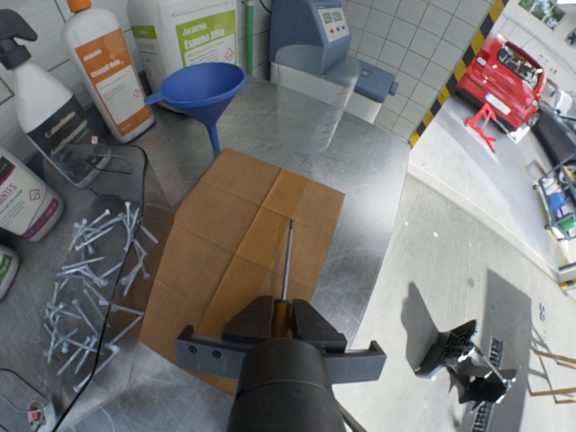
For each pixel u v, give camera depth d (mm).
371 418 772
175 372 167
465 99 3196
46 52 163
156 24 198
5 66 82
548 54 3470
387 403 817
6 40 70
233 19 294
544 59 3676
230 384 169
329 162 339
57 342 133
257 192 287
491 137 2571
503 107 2238
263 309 176
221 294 215
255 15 583
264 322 154
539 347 982
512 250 1456
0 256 131
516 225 1641
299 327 154
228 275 227
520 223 1674
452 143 2105
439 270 1254
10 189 127
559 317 1137
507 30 3907
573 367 737
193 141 324
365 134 394
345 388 853
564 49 2983
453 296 1169
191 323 194
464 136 2292
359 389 854
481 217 1581
